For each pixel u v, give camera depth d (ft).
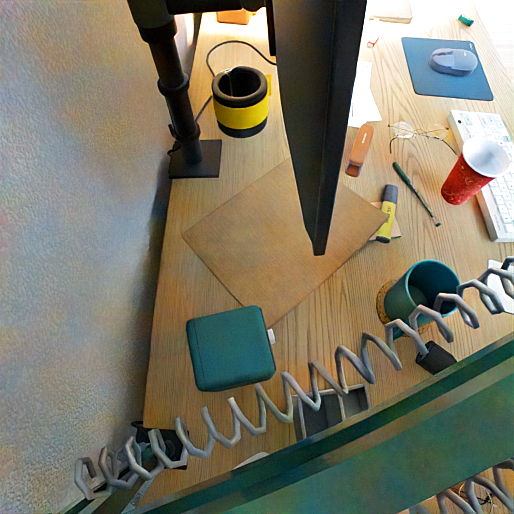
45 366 0.943
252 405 1.469
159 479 1.346
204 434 1.421
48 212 0.970
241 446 1.399
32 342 0.889
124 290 1.561
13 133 0.807
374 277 1.699
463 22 2.569
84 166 1.175
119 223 1.502
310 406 0.191
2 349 0.775
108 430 1.332
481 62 2.383
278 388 1.497
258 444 1.401
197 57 2.433
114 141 1.417
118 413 1.440
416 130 2.022
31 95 0.867
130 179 1.617
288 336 1.591
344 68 0.508
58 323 1.020
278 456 0.216
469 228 1.801
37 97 0.892
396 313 1.477
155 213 2.018
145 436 1.397
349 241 1.751
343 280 1.696
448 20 2.606
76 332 1.127
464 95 2.223
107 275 1.383
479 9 6.553
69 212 1.087
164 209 2.202
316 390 0.210
